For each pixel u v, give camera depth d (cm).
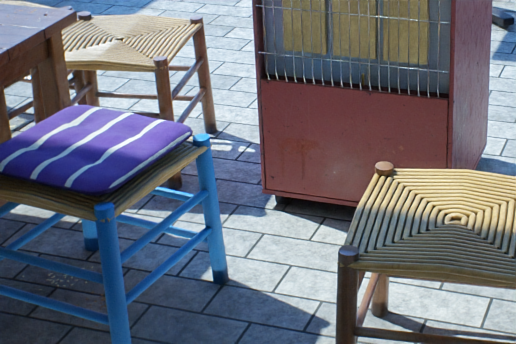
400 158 213.7
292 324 187.8
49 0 366.9
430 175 176.0
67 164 171.9
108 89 290.8
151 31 245.7
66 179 167.9
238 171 243.8
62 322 188.9
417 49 205.4
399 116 210.0
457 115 210.7
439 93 209.7
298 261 207.3
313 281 200.7
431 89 209.0
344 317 154.7
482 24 225.9
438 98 206.1
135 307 193.1
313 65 214.8
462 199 167.8
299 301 194.5
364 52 209.1
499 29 335.0
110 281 168.2
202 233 192.5
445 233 158.3
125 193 171.4
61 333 185.8
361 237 158.4
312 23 210.1
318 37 210.9
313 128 217.1
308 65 215.2
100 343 183.0
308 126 217.3
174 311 191.8
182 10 355.4
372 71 211.3
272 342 182.9
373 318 189.3
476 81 226.6
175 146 181.1
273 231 218.2
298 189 224.0
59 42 213.7
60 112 191.7
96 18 254.7
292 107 216.6
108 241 165.7
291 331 185.8
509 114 272.9
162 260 208.0
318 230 218.5
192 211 226.4
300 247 212.2
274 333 185.3
